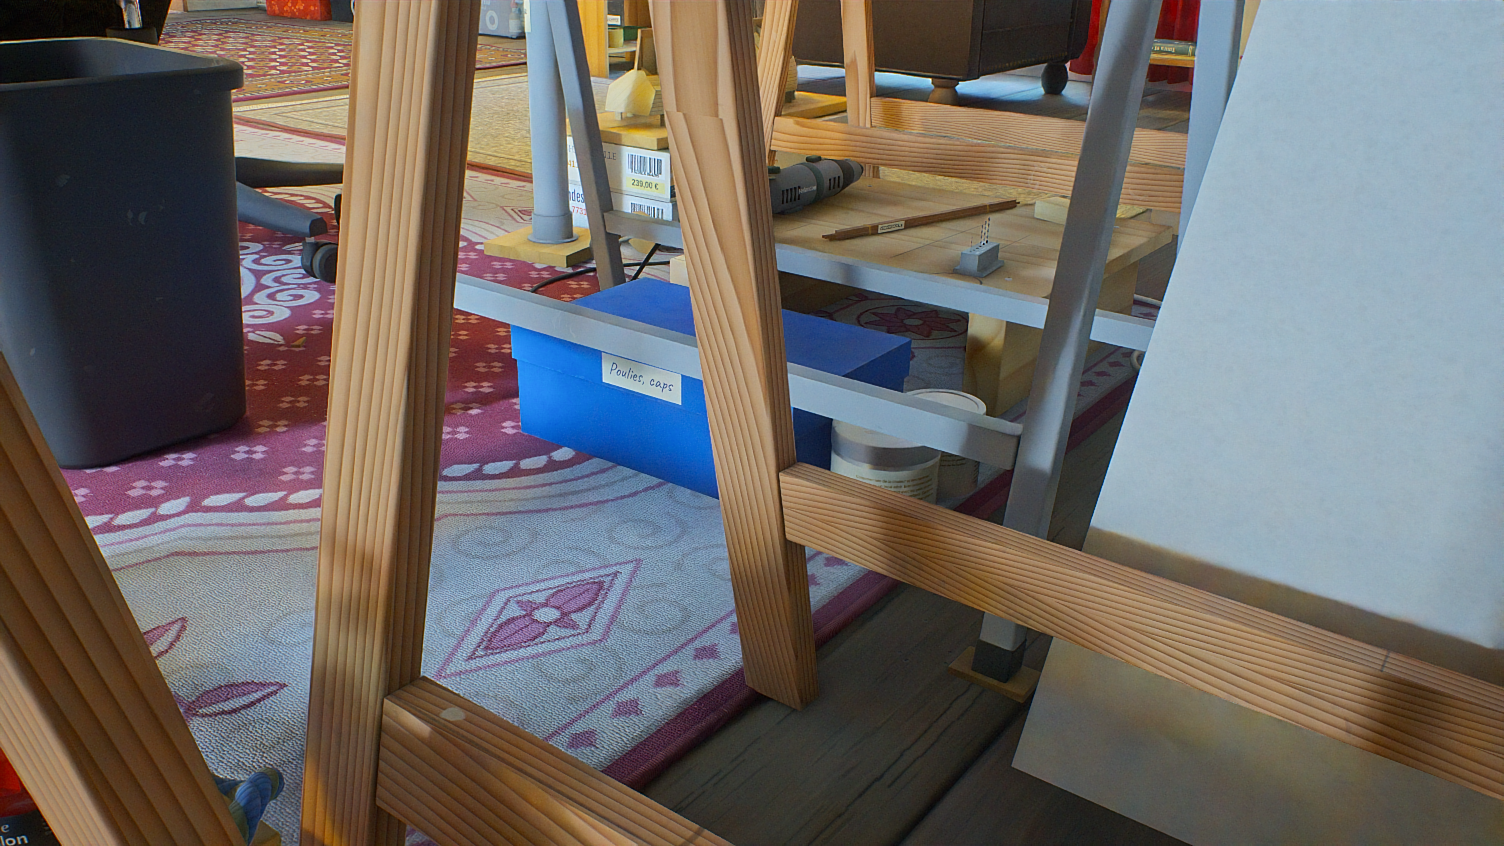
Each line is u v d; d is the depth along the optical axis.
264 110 2.838
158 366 1.076
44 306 0.991
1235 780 0.648
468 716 0.467
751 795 0.707
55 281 0.987
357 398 0.464
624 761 0.721
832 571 0.930
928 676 0.819
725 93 0.561
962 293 1.086
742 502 0.703
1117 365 1.366
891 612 0.892
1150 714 0.666
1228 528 0.607
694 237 0.619
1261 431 0.583
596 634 0.845
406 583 0.473
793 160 1.965
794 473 0.671
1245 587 0.611
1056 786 0.719
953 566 0.626
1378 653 0.519
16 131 0.929
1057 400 0.762
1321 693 0.529
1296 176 0.539
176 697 0.769
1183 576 0.630
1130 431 0.623
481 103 3.003
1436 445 0.538
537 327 1.019
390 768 0.479
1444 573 0.553
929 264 1.250
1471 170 0.498
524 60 3.807
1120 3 0.713
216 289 1.093
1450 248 0.511
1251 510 0.597
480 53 3.956
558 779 0.434
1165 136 1.718
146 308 1.051
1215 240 0.568
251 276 1.613
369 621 0.475
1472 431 0.528
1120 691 0.673
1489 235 0.502
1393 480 0.553
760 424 0.660
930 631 0.870
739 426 0.671
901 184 1.606
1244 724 0.635
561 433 1.130
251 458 1.097
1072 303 0.750
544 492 1.044
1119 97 0.720
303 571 0.916
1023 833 0.682
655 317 1.139
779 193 1.403
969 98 3.291
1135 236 1.374
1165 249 1.864
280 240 1.782
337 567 0.483
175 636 0.832
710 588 0.904
